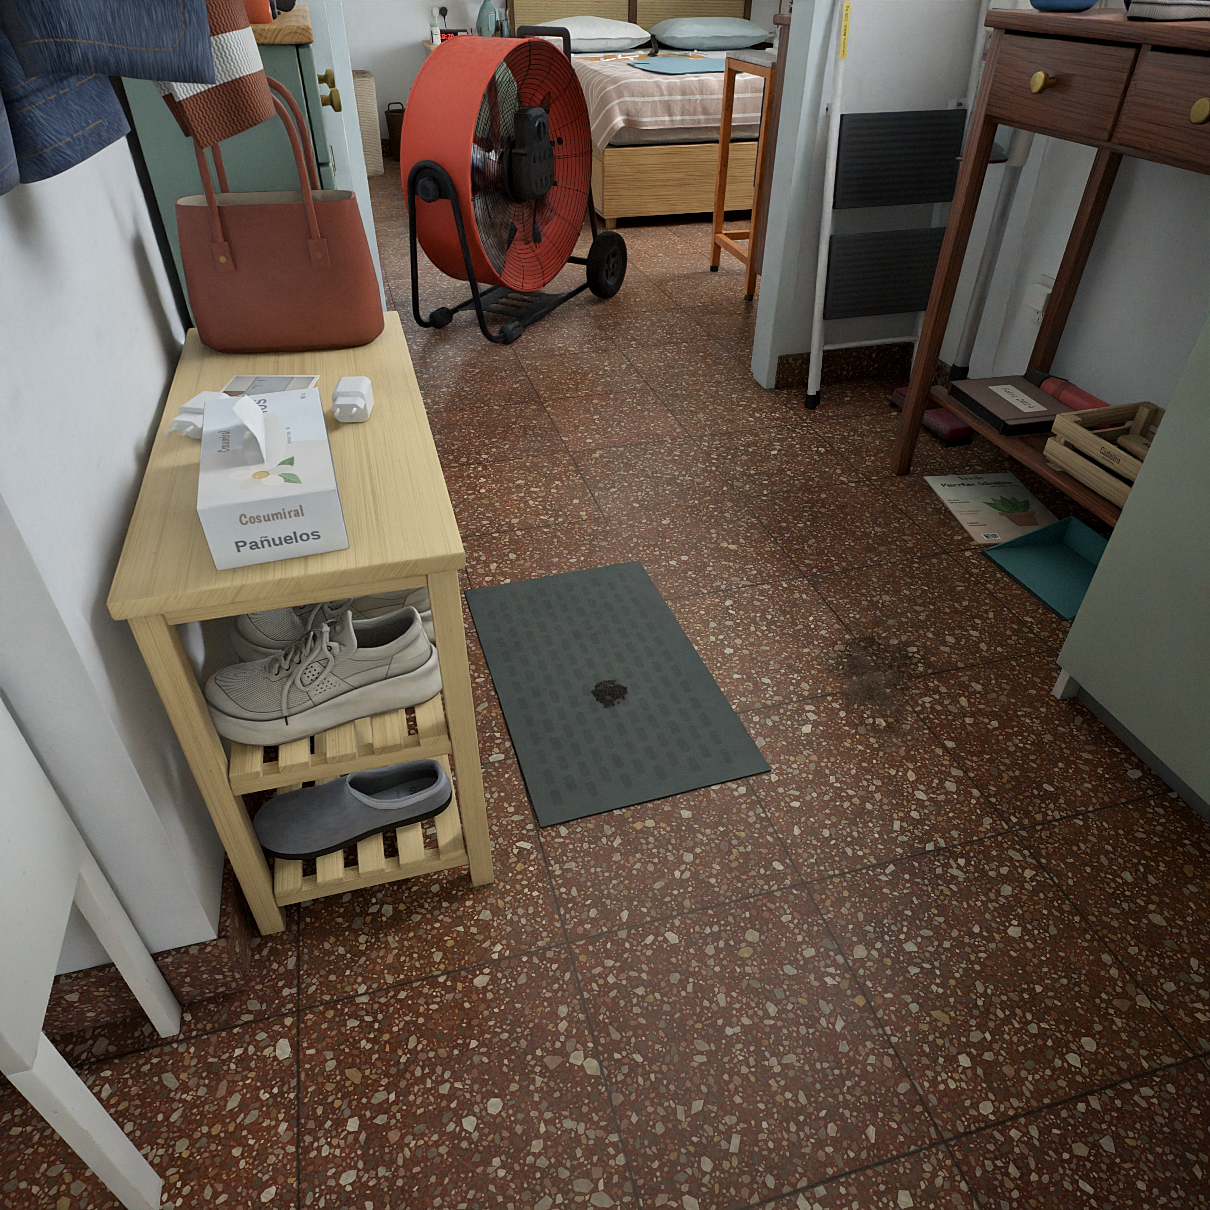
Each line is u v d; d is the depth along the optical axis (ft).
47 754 2.334
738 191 12.033
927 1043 2.983
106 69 1.595
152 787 2.566
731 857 3.599
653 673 4.504
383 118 15.954
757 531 5.651
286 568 2.406
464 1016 3.054
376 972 3.186
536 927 3.336
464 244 7.554
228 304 3.549
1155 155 3.929
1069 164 5.697
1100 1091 2.858
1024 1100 2.835
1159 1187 2.635
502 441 6.693
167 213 3.795
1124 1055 2.952
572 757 4.029
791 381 7.521
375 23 15.077
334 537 2.449
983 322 6.727
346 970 3.192
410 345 8.346
